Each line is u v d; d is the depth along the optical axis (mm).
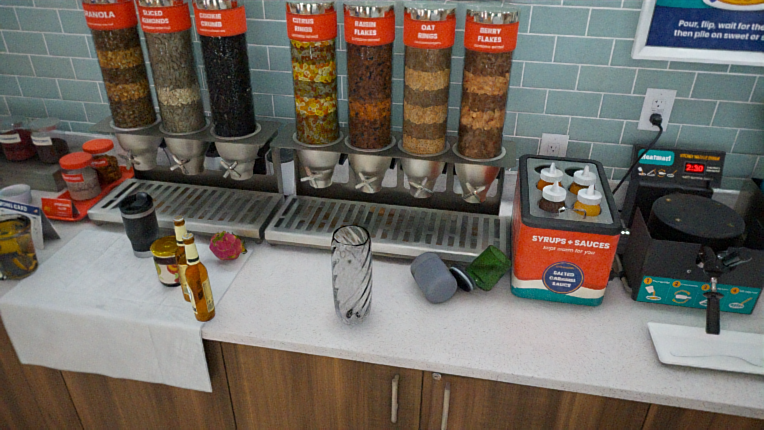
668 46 1529
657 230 1410
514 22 1302
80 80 1924
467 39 1345
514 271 1398
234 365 1397
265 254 1569
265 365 1376
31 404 1645
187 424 1556
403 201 1737
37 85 1964
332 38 1414
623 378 1194
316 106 1481
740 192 1573
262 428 1505
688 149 1580
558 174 1416
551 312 1372
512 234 1563
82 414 1624
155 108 1926
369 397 1367
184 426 1564
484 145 1459
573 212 1337
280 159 1767
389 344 1273
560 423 1294
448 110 1740
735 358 1239
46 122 1853
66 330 1390
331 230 1628
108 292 1419
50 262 1525
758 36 1474
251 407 1468
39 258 1542
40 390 1601
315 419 1446
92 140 1895
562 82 1636
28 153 1912
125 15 1481
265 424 1494
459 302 1401
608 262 1320
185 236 1225
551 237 1311
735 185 1696
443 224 1662
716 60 1499
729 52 1500
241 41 1490
